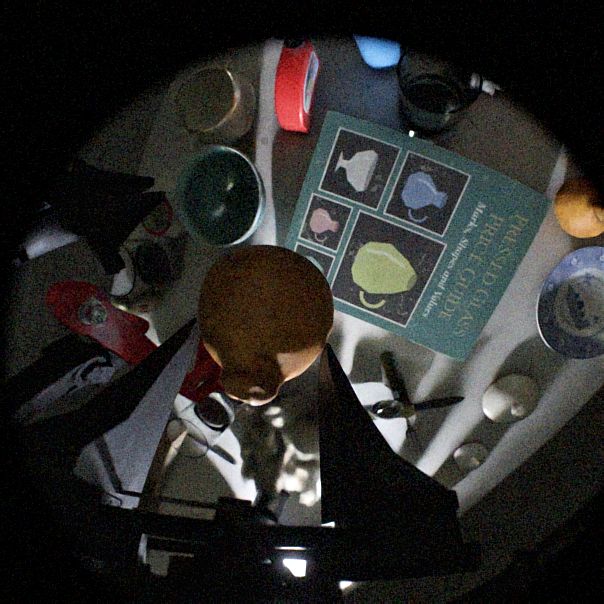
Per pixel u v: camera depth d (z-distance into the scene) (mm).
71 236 222
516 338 352
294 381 450
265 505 498
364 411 111
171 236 357
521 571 1295
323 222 329
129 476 91
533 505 1289
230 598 52
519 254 294
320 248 341
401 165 289
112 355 449
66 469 56
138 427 90
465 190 284
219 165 319
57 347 368
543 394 370
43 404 343
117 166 1116
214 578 54
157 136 353
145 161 370
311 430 429
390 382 404
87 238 219
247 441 474
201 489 608
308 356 131
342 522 98
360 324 392
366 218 317
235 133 293
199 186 331
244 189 343
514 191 272
